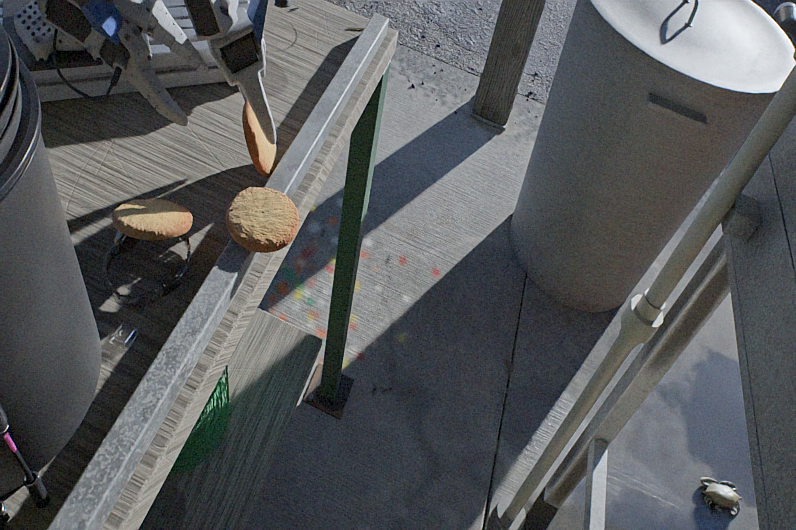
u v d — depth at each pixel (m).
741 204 0.703
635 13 1.298
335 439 1.339
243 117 0.579
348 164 0.950
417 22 2.504
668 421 1.536
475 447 1.392
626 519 1.354
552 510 1.333
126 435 0.416
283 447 1.305
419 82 2.242
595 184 1.430
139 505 0.417
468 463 1.365
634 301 0.852
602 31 1.268
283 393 1.134
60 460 0.419
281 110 0.694
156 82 0.529
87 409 0.440
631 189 1.387
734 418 1.581
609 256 1.541
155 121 0.643
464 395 1.470
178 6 0.707
